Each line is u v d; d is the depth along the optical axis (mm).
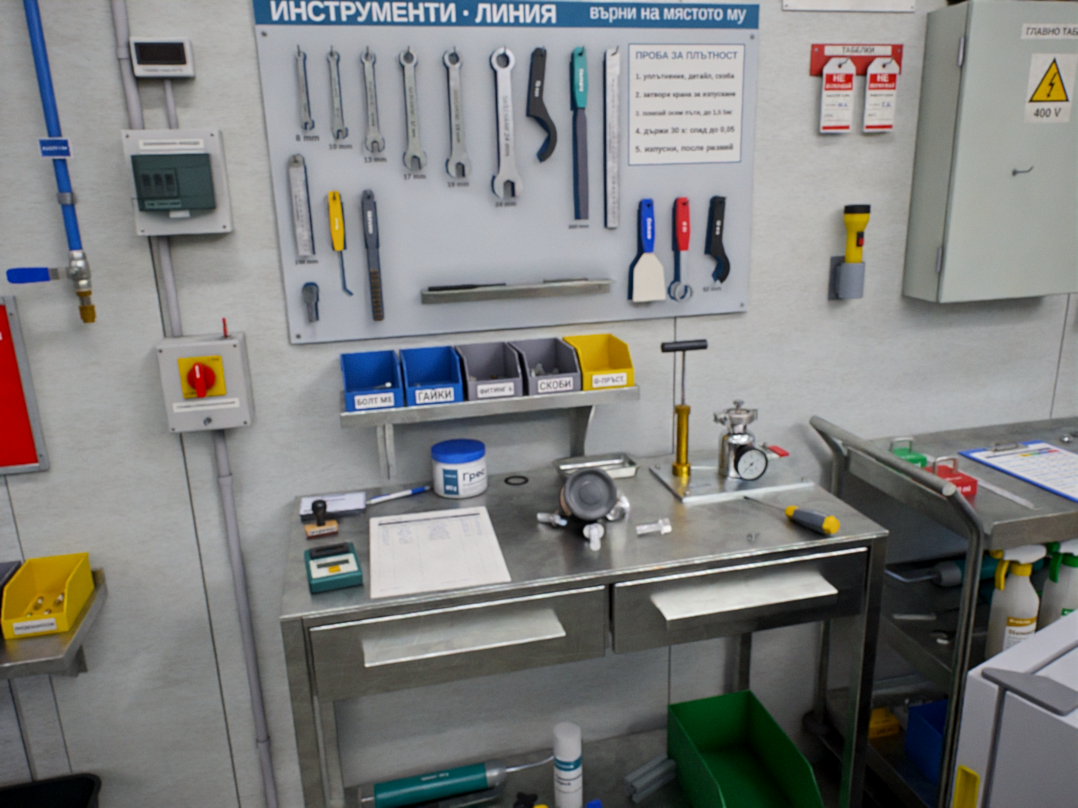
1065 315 1975
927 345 1901
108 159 1413
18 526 1537
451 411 1498
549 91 1542
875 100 1689
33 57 1311
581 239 1631
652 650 1947
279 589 1690
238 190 1473
